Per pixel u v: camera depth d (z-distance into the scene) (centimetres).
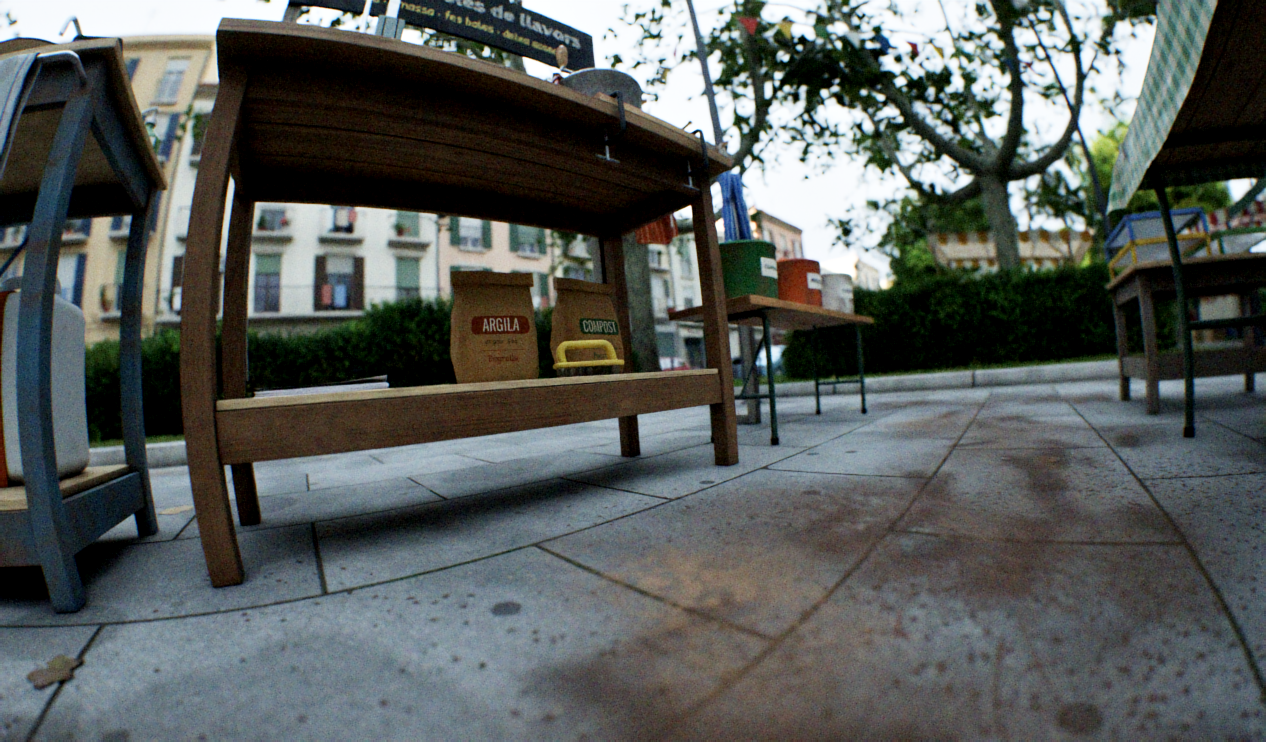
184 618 30.8
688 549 55.4
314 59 47.6
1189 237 55.4
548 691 27.9
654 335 670.1
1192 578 15.4
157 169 53.2
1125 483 39.8
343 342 279.5
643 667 30.5
